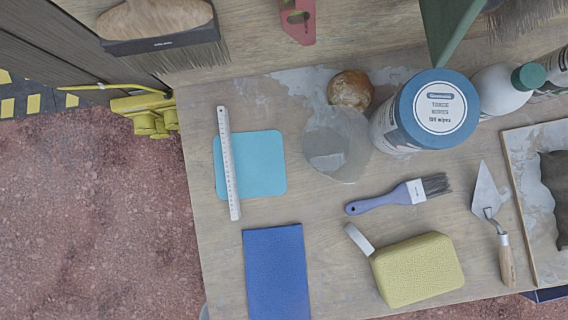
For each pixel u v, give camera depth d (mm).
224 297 684
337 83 648
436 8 378
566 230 657
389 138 580
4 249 1543
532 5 444
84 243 1544
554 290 1395
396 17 531
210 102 700
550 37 706
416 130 482
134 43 388
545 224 678
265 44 550
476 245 688
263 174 692
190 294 1533
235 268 686
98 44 544
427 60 704
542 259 675
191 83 683
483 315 1530
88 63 618
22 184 1554
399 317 1529
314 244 688
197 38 400
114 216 1548
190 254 1541
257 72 685
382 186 693
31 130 1567
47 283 1535
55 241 1544
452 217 691
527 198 680
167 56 445
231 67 630
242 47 546
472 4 273
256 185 691
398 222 690
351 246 688
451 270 629
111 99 828
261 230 678
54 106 1564
